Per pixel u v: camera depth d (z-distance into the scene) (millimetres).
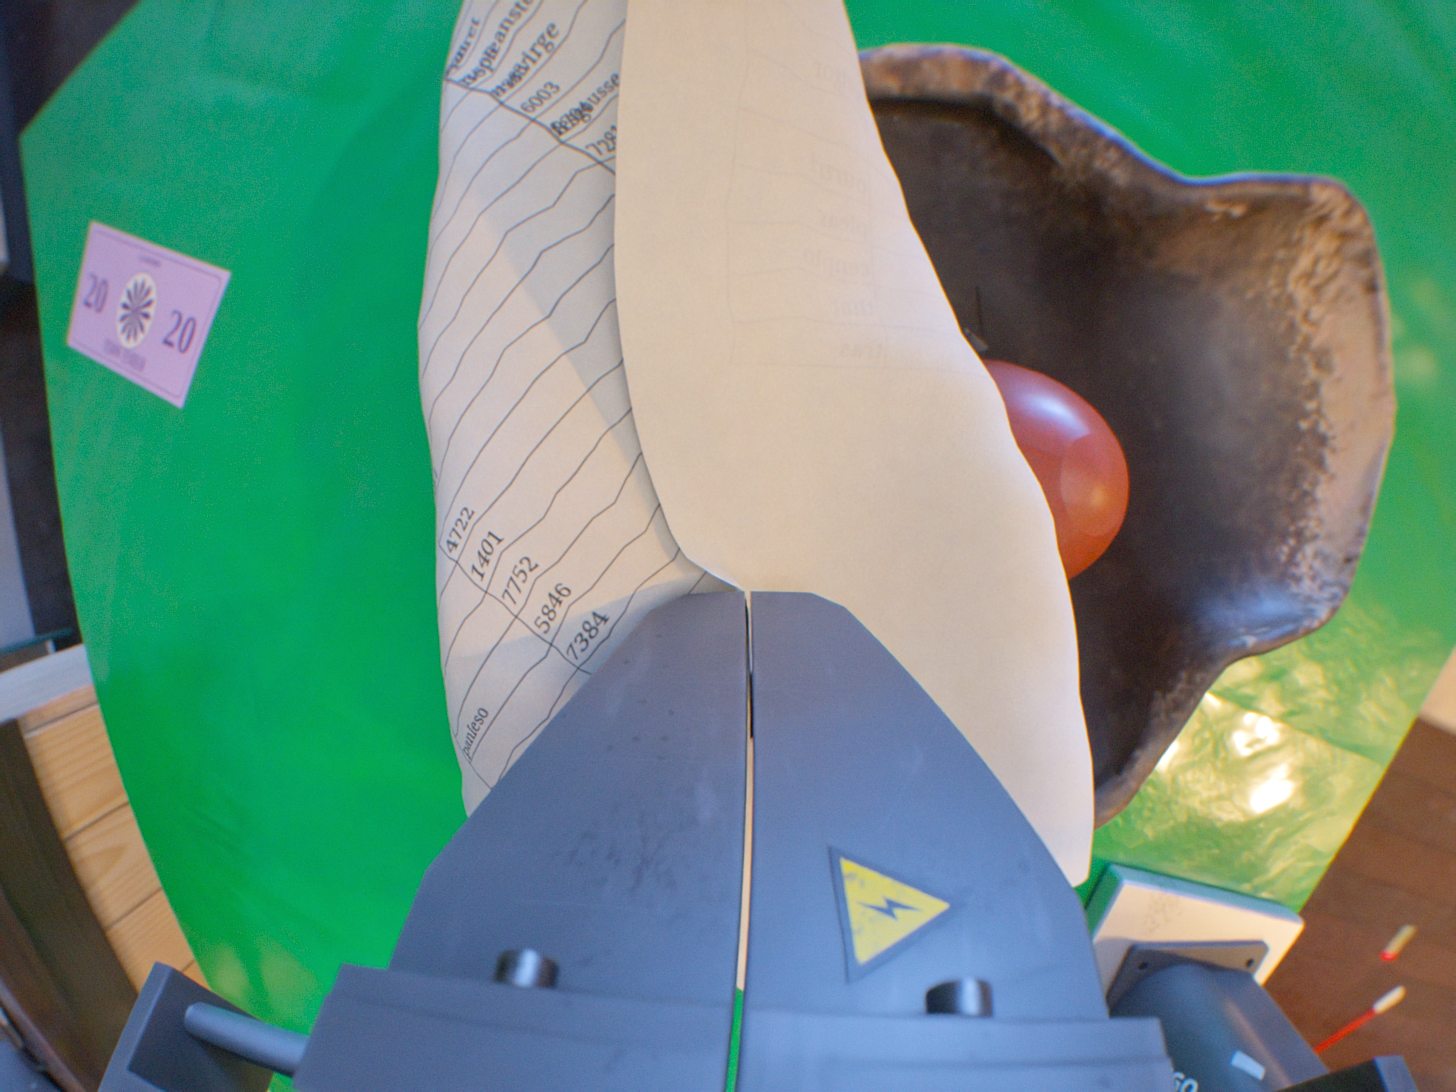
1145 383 59
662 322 54
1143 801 147
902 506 71
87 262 118
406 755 230
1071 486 58
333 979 340
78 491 195
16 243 538
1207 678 70
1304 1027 774
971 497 63
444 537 83
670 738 63
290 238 114
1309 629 53
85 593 233
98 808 365
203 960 397
